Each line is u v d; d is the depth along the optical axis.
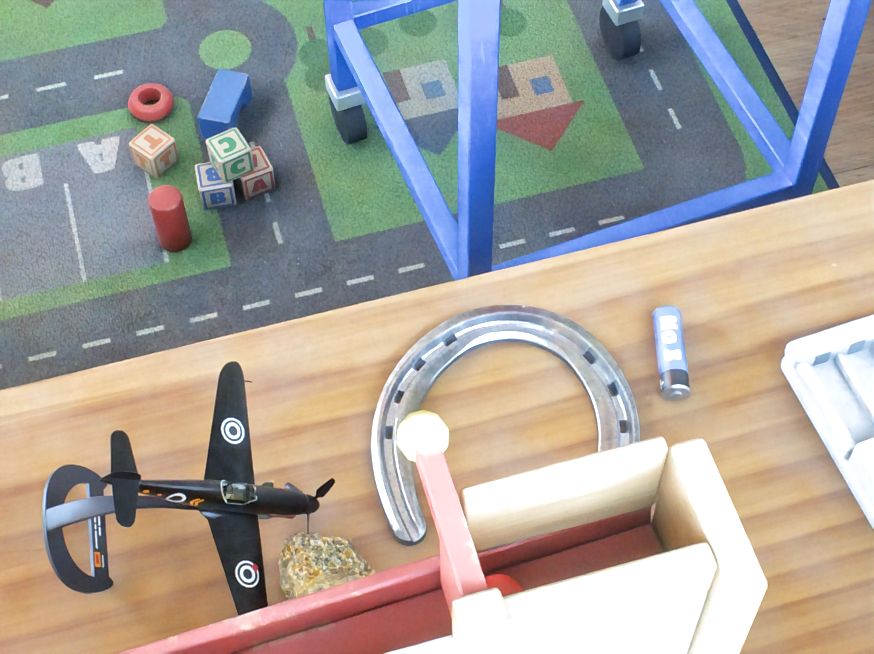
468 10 1.165
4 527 0.730
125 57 1.931
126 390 0.771
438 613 0.419
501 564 0.423
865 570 0.713
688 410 0.761
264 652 0.418
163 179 1.822
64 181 1.822
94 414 0.764
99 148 1.850
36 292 1.735
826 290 0.800
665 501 0.410
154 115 1.856
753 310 0.793
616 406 0.758
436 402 0.765
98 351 1.691
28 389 0.772
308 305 1.721
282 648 0.418
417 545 0.723
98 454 0.751
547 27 1.951
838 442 0.730
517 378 0.772
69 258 1.760
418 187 1.555
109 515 0.733
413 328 0.789
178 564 0.719
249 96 1.878
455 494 0.384
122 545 0.724
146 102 1.889
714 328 0.787
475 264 1.443
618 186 1.809
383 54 1.929
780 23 1.957
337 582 0.679
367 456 0.749
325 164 1.832
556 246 1.513
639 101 1.881
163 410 0.764
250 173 1.775
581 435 0.754
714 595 0.385
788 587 0.709
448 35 1.945
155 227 1.738
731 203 1.540
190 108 1.883
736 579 0.373
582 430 0.756
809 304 0.795
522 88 1.895
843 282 0.802
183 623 0.703
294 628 0.419
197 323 1.710
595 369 0.770
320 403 0.766
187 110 1.881
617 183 1.812
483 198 1.362
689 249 0.815
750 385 0.769
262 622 0.411
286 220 1.787
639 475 0.400
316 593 0.414
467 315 0.785
